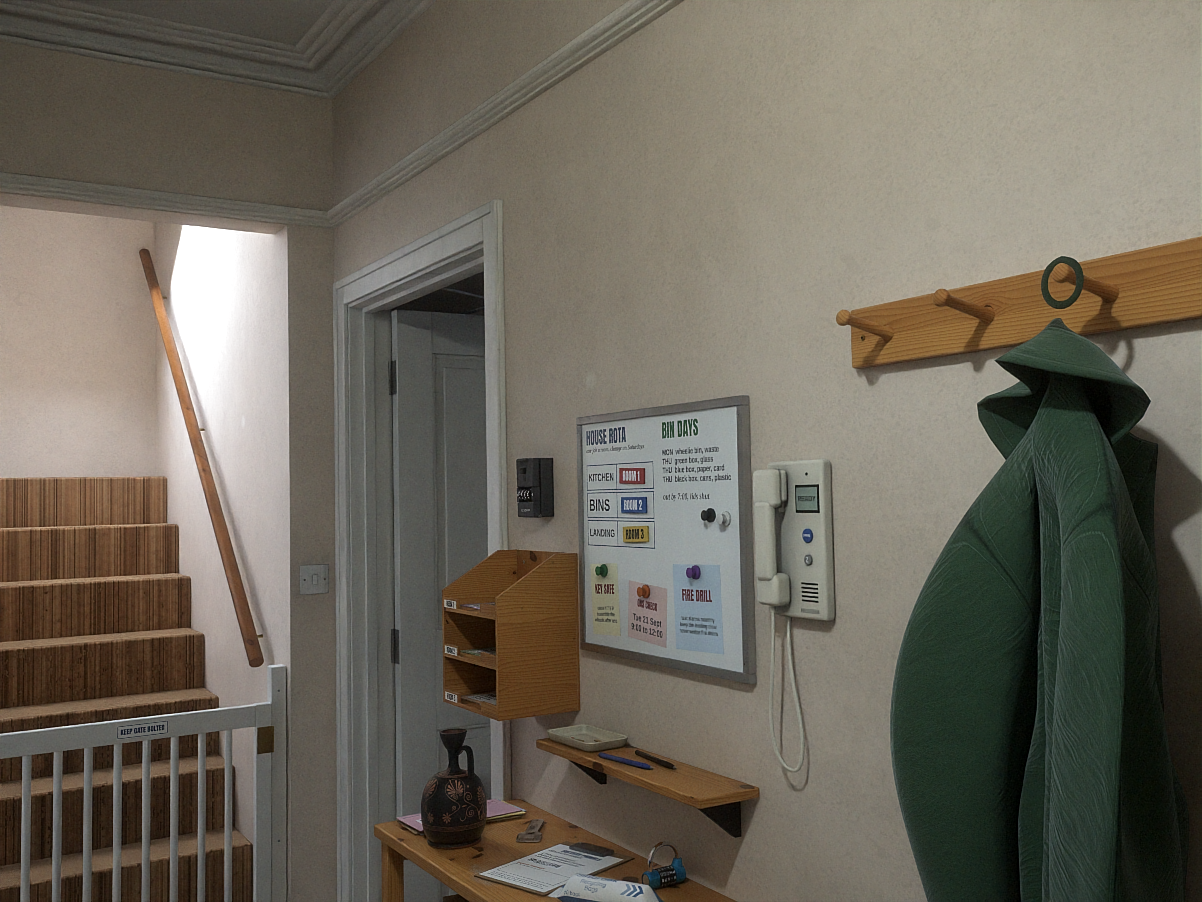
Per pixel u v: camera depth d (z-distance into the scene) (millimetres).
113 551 4549
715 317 1838
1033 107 1325
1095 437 1096
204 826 3213
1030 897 1166
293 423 3379
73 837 3601
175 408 4759
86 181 3117
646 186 2012
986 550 1192
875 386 1535
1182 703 1168
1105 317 1223
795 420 1671
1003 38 1363
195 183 3266
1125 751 1032
